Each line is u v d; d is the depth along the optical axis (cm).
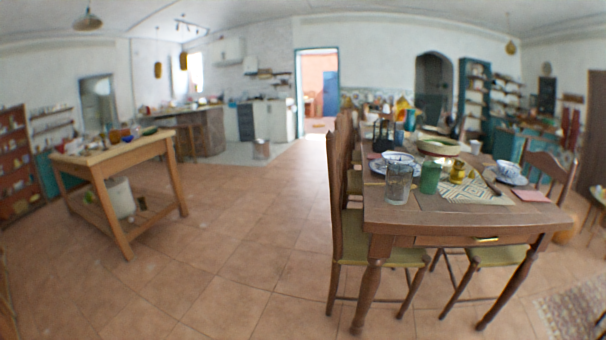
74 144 119.1
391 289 104.0
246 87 495.9
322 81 880.4
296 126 495.6
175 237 155.7
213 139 382.4
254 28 436.1
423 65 560.2
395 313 88.0
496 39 277.7
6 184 111.4
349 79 424.8
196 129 374.2
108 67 300.0
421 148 94.8
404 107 179.4
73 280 86.2
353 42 393.1
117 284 97.8
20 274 59.6
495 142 245.8
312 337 81.2
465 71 313.1
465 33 304.4
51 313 51.9
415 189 64.3
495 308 54.7
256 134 475.1
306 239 156.2
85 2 134.3
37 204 164.1
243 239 157.6
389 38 367.6
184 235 159.2
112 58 303.2
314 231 165.4
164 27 349.1
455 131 127.8
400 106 180.2
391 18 348.9
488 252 63.4
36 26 96.8
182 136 390.3
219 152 404.7
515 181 59.9
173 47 469.3
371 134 144.3
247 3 320.7
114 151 108.7
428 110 558.1
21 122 135.4
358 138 423.9
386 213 52.4
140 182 273.3
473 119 364.7
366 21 367.4
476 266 60.9
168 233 160.2
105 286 92.8
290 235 161.7
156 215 153.4
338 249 75.0
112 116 351.3
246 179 274.1
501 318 60.7
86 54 239.1
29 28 86.3
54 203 191.4
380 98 419.6
